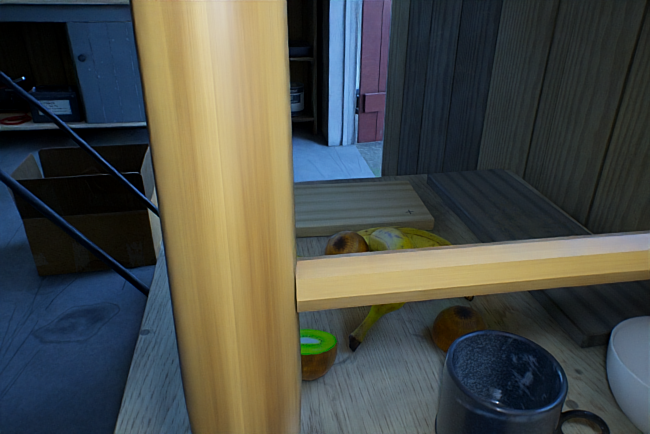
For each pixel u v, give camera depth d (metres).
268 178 0.131
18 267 1.916
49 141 3.188
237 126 0.120
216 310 0.142
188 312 0.146
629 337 0.451
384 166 1.906
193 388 0.161
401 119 1.668
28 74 3.186
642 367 0.457
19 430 1.267
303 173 2.774
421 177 0.894
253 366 0.153
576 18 0.771
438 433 0.397
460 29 1.177
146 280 1.849
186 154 0.122
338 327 0.530
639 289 0.566
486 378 0.425
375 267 0.163
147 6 0.110
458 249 0.170
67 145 3.127
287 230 0.144
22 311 1.683
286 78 0.130
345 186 0.809
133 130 3.409
